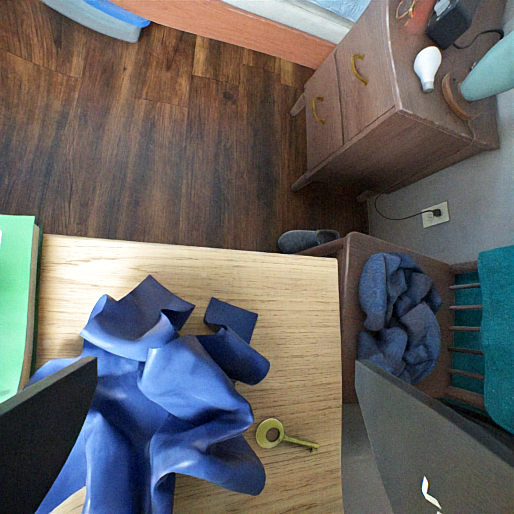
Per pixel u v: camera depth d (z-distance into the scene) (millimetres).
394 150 908
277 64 1374
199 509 294
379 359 647
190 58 1211
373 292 685
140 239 1011
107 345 219
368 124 817
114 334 226
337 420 369
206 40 1257
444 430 60
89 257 303
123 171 1031
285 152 1293
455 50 831
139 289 297
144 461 270
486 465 53
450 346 829
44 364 269
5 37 977
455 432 58
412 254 832
